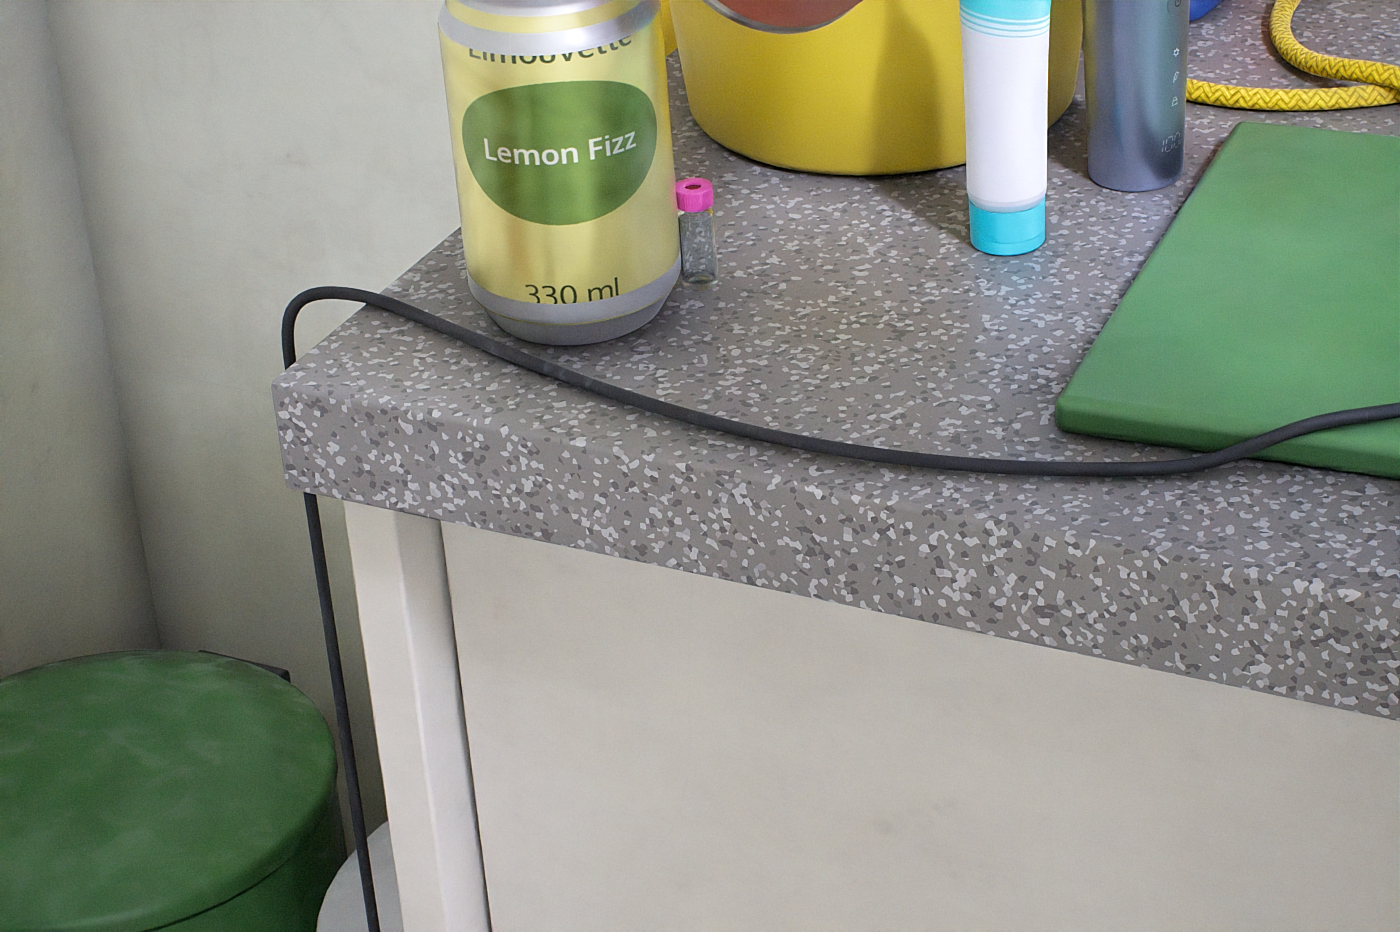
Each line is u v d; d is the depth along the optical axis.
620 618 1.039
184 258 1.859
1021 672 0.977
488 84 0.963
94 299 1.900
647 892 1.093
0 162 1.802
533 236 0.984
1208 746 0.959
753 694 1.029
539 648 1.061
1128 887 0.999
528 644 1.062
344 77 1.744
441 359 1.008
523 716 1.079
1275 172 1.056
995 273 1.034
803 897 1.062
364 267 1.802
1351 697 0.879
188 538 1.967
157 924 1.611
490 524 0.989
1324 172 1.054
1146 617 0.897
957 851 1.023
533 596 1.051
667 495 0.952
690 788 1.061
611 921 1.107
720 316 1.021
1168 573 0.886
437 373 1.000
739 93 1.099
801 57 1.075
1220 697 0.949
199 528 1.959
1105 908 1.007
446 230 1.763
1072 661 0.967
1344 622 0.869
